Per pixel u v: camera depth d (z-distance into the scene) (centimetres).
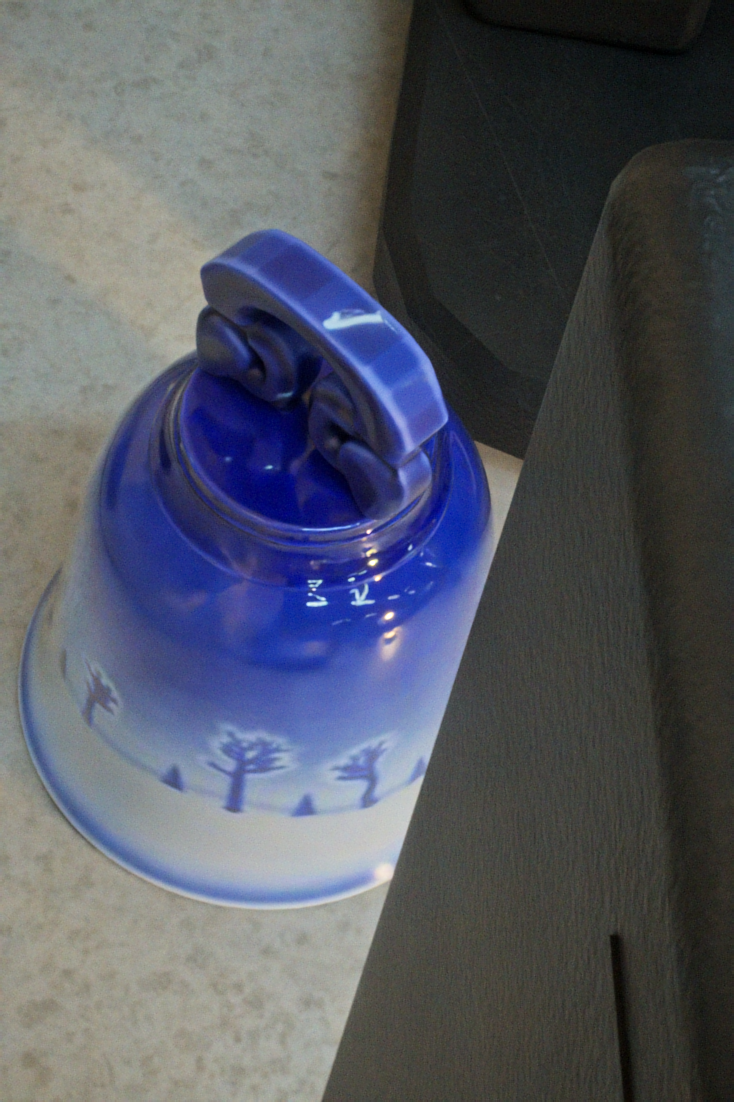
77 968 47.9
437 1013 21.1
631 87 56.2
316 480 42.6
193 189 57.5
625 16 55.7
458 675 20.6
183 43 59.6
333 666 43.5
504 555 18.7
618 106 55.9
